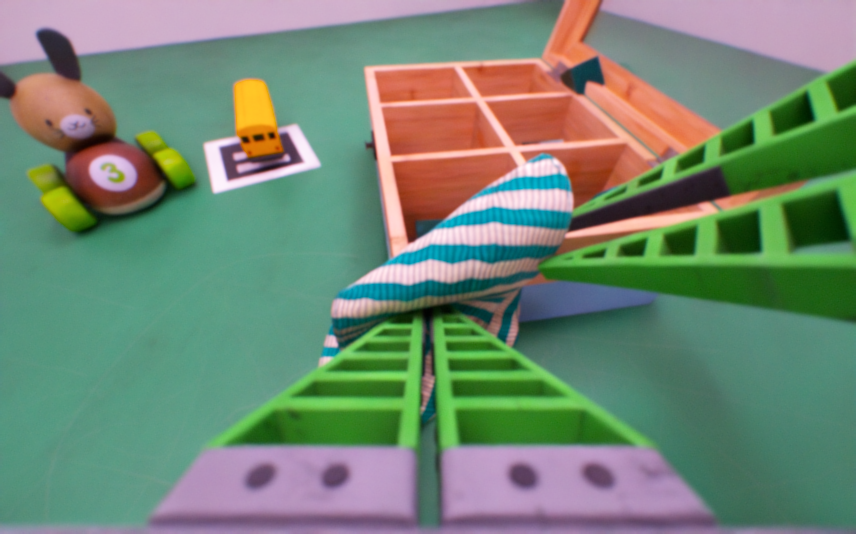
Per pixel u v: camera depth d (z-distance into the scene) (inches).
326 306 8.15
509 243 4.40
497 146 8.48
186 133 13.77
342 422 2.71
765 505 5.59
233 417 6.43
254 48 21.09
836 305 2.41
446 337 4.09
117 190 9.47
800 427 6.41
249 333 7.64
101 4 19.06
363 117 14.90
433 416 6.22
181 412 6.48
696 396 6.79
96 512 5.44
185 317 7.91
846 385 6.97
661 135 7.83
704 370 7.16
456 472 2.03
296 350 7.37
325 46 21.50
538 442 2.74
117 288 8.45
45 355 7.23
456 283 4.44
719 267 2.86
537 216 4.36
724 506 5.57
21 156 12.49
